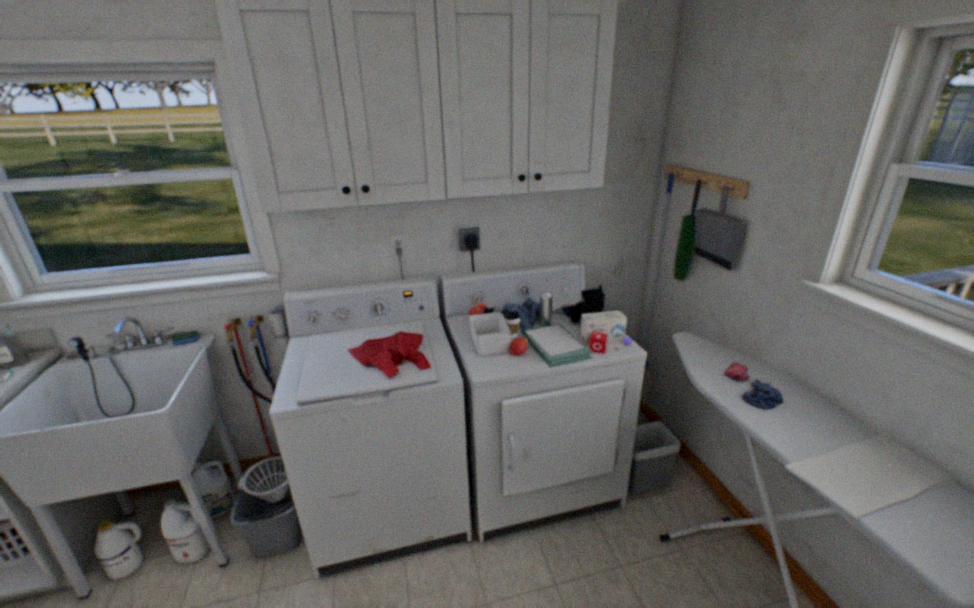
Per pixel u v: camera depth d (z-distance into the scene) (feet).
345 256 7.299
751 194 6.228
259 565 6.721
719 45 6.440
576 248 8.293
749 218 6.312
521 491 6.477
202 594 6.347
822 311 5.434
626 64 7.208
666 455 7.455
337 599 6.238
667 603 6.082
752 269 6.374
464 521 6.662
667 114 7.711
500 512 6.682
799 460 4.433
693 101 7.079
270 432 8.217
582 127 6.391
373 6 5.200
